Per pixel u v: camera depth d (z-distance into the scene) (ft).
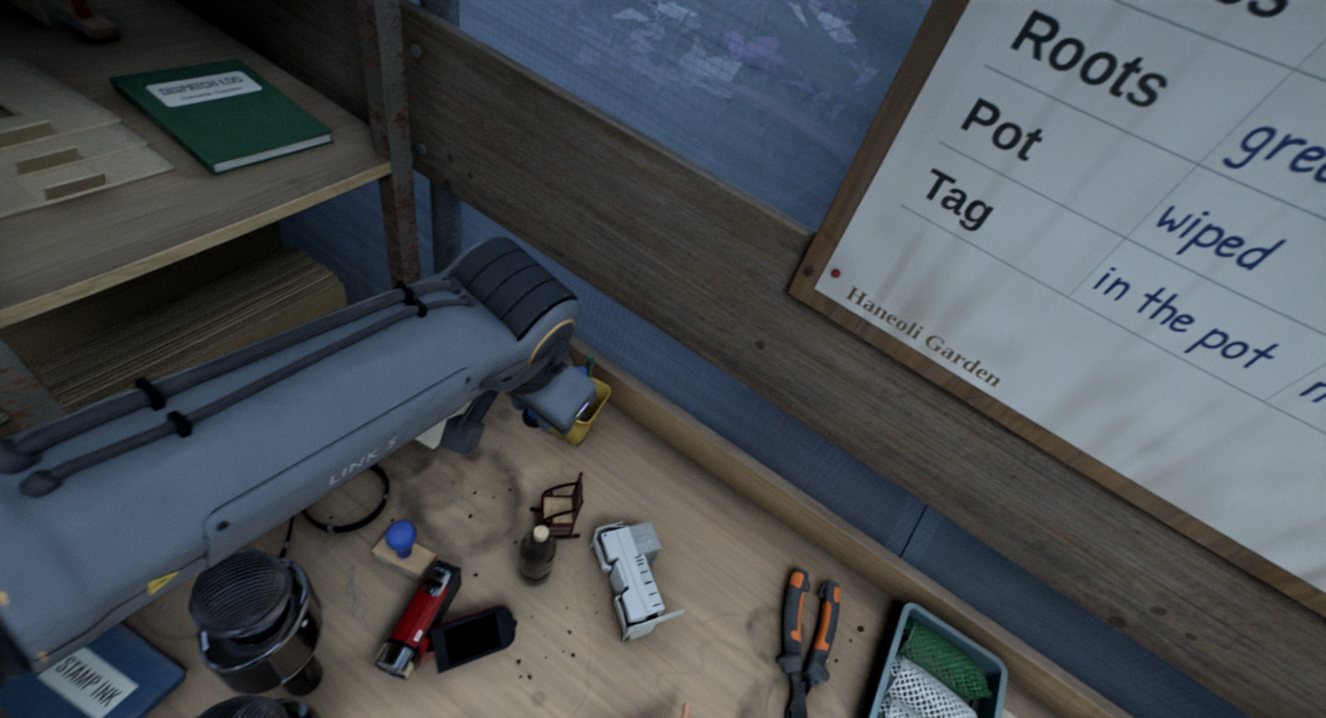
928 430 2.265
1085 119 1.477
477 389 1.244
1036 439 2.011
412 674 2.046
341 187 2.567
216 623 1.348
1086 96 1.452
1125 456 1.877
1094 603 2.286
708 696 2.220
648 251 2.528
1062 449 1.981
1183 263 1.530
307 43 2.975
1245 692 2.154
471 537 2.393
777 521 2.768
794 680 2.285
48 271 1.952
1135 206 1.518
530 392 1.712
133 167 2.307
